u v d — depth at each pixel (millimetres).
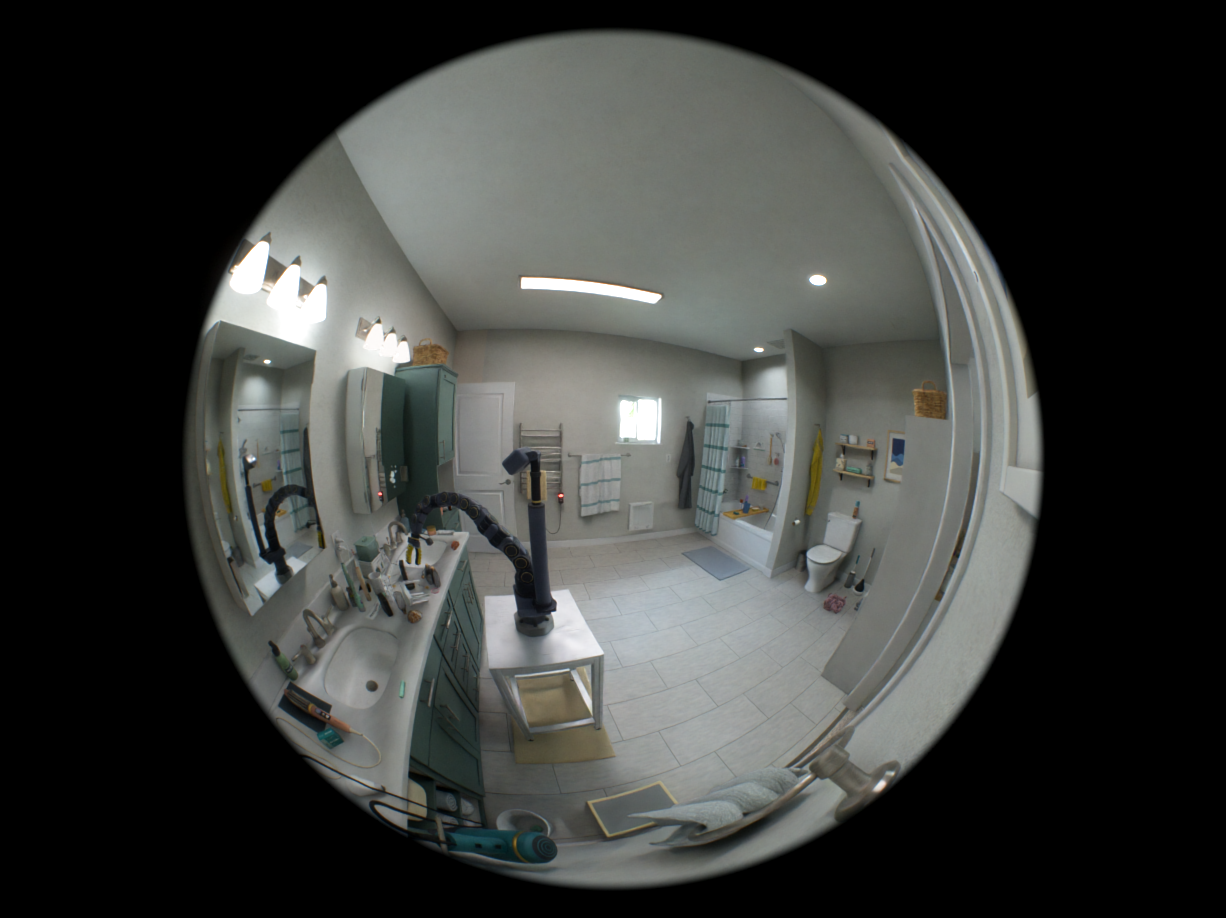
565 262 1513
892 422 1570
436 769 189
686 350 3612
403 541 1263
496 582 2416
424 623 678
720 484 3454
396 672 396
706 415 3780
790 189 478
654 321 2710
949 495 402
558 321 2768
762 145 287
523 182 656
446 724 435
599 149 488
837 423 2341
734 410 3982
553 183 699
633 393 3463
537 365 3059
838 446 2344
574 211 946
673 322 2683
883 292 821
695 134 342
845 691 675
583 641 865
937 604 332
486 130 259
